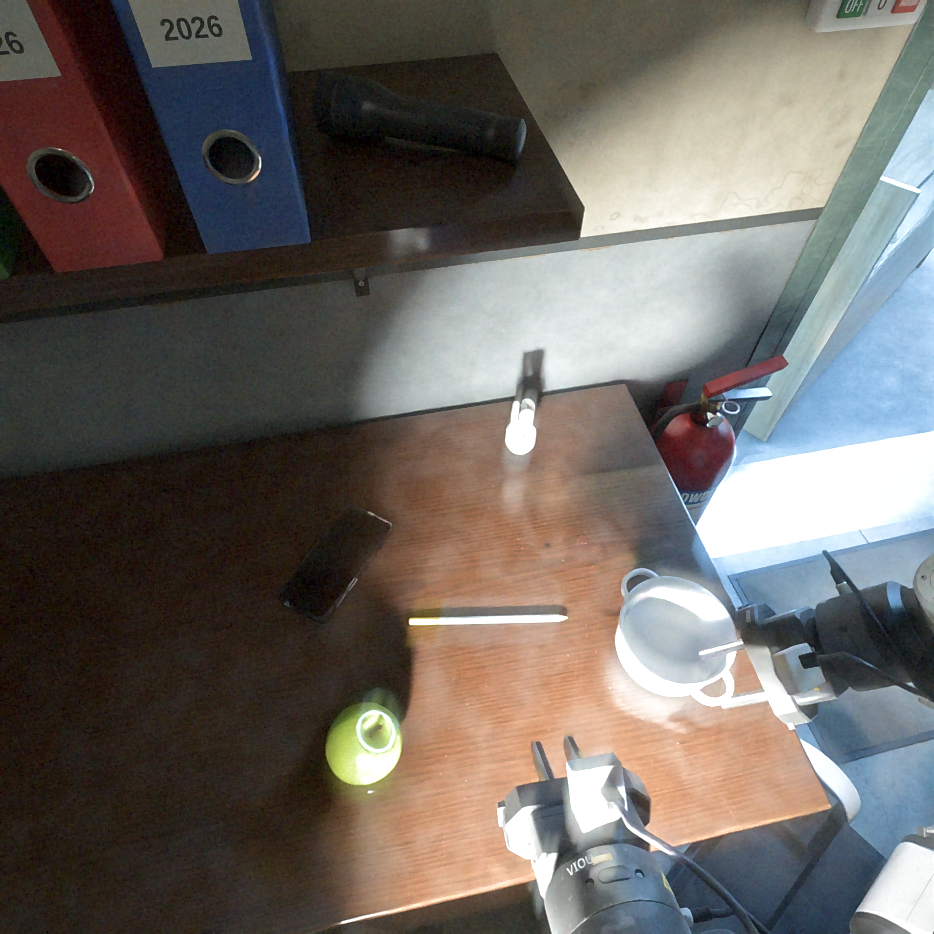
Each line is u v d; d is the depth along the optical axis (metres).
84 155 0.359
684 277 0.896
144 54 0.327
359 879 0.630
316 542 0.861
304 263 0.444
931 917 0.658
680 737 0.708
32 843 0.651
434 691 0.740
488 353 0.939
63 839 0.653
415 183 0.474
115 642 0.779
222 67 0.338
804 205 0.837
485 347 0.928
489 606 0.803
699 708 0.726
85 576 0.833
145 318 0.777
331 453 0.953
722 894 0.368
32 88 0.329
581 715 0.723
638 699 0.733
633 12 0.613
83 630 0.789
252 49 0.334
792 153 0.771
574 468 0.932
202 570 0.837
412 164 0.490
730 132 0.733
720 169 0.769
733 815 0.661
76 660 0.766
